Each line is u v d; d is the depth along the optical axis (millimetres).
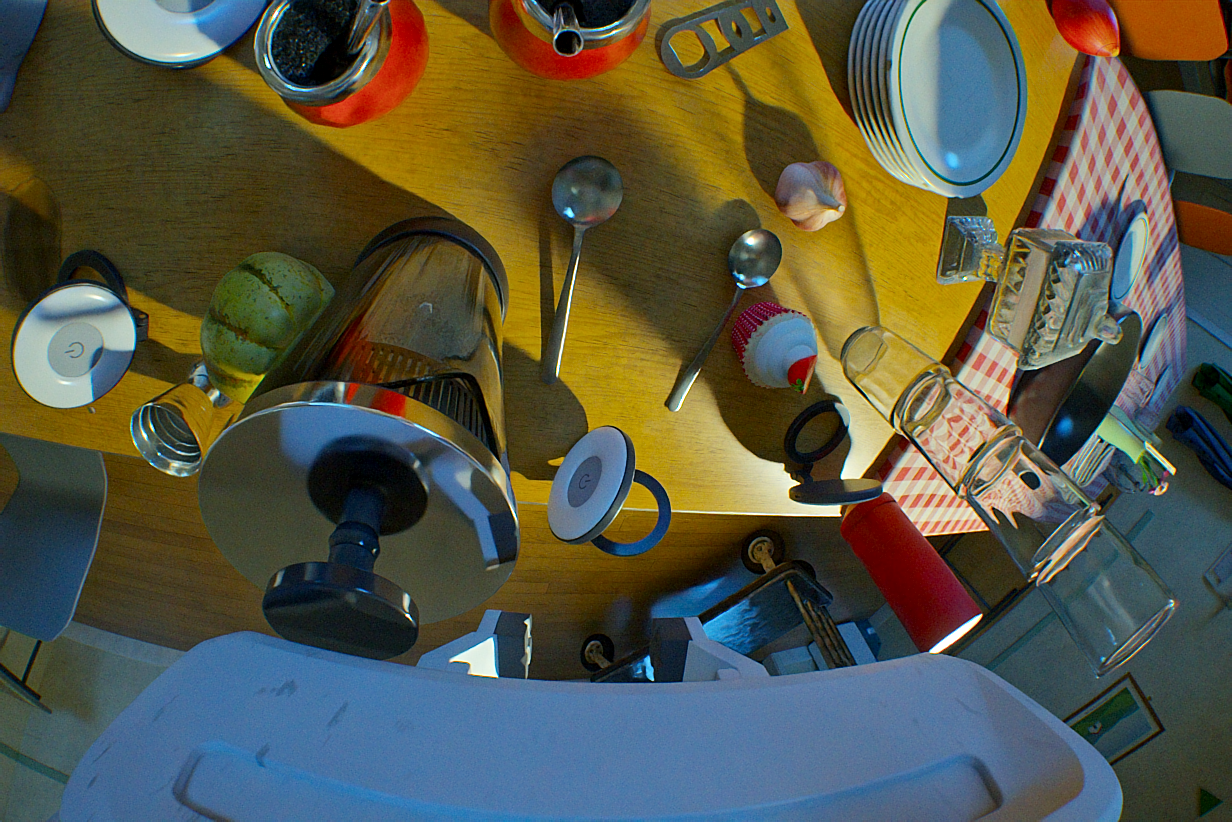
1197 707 726
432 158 224
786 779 59
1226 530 837
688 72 217
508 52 167
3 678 514
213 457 88
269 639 83
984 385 471
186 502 1107
